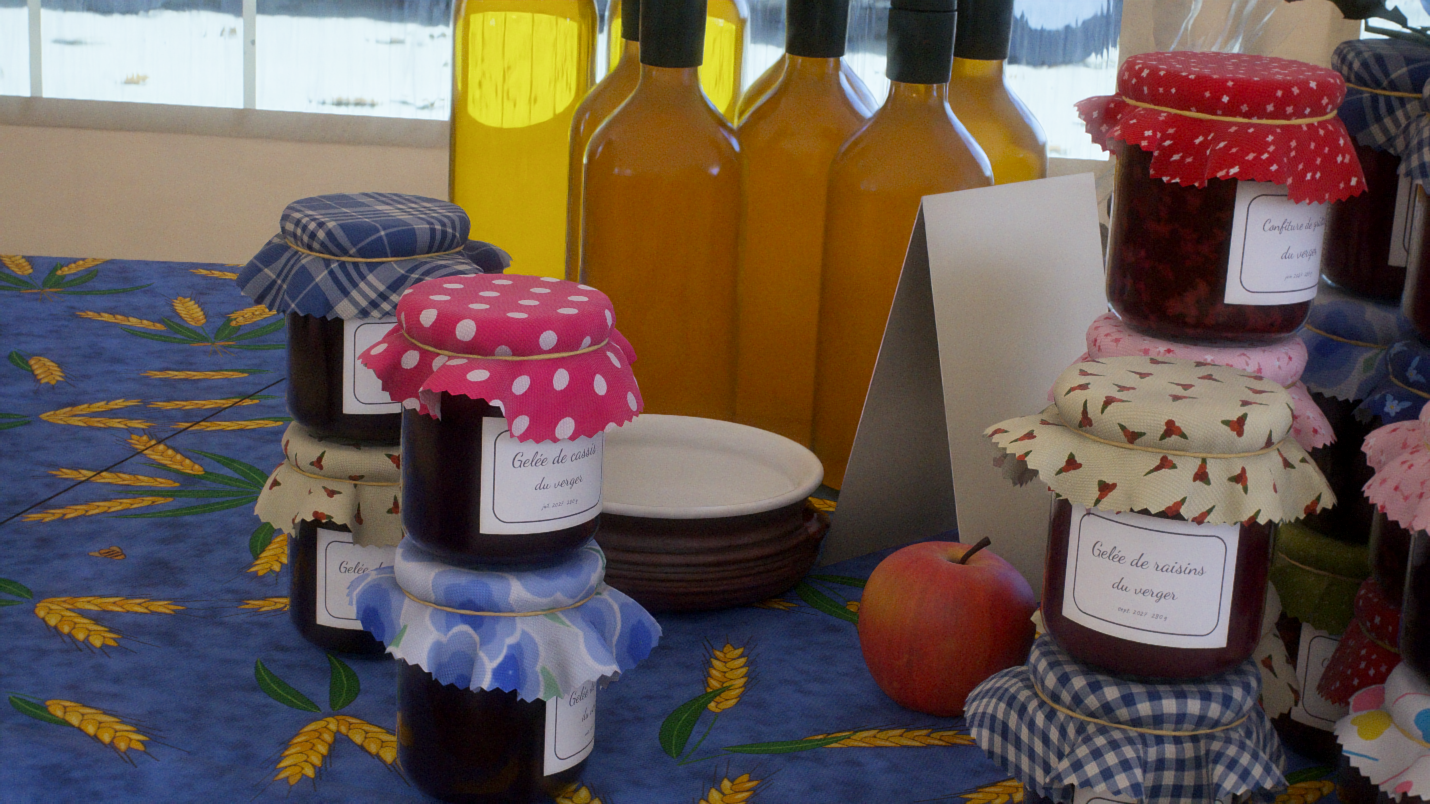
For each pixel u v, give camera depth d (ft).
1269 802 2.372
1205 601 2.330
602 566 2.668
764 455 3.541
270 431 4.031
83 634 3.123
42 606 3.211
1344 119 2.695
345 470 2.990
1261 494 2.290
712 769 2.818
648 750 2.861
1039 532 3.419
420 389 2.459
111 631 3.138
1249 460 2.301
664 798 2.735
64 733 2.824
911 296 3.347
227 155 9.155
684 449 3.610
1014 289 3.387
